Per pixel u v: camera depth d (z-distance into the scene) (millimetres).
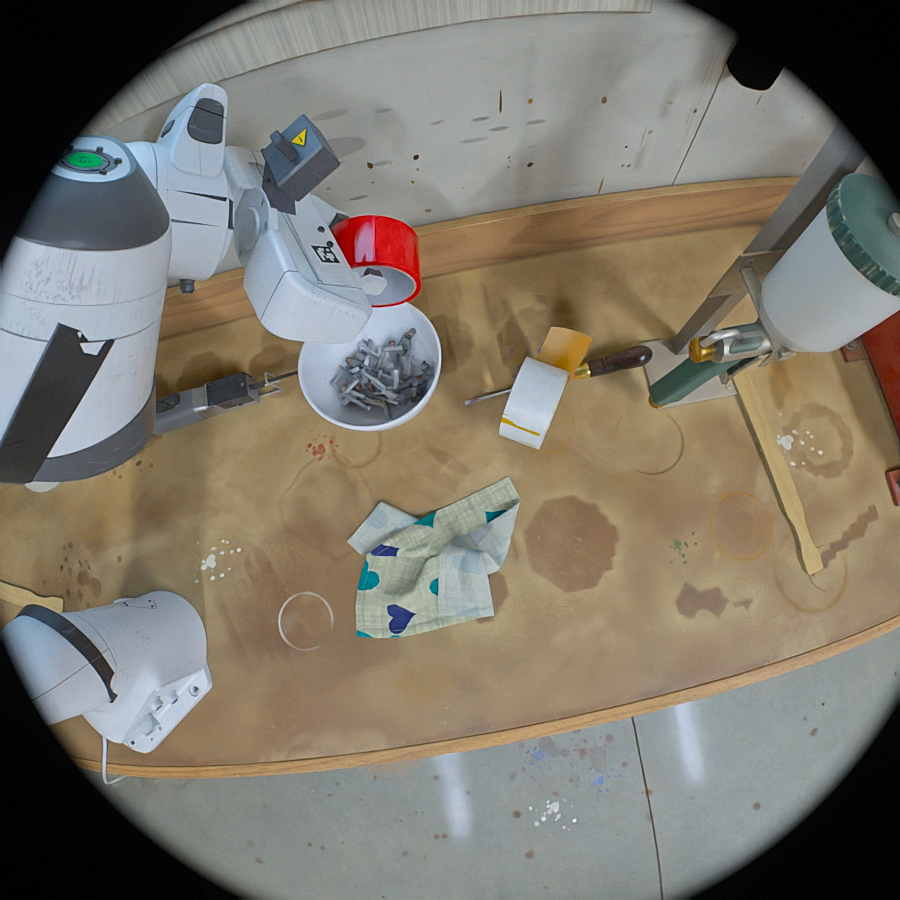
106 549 571
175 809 1257
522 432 504
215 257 275
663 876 1142
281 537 563
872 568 510
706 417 571
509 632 522
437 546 535
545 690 504
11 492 602
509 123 437
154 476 593
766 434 555
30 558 574
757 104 434
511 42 349
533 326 616
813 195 297
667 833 1180
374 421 569
